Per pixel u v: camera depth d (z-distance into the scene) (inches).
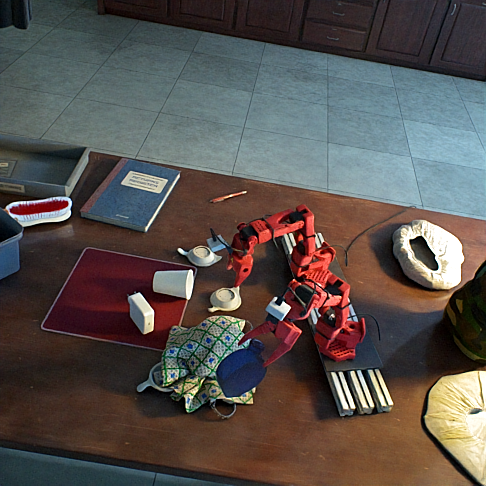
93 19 201.41
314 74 191.84
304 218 54.69
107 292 57.61
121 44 187.50
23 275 57.87
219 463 45.14
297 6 197.35
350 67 201.82
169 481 75.02
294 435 48.09
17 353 50.42
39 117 143.13
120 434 45.82
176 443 45.93
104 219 66.04
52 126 140.67
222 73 181.20
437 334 60.03
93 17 202.93
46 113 145.19
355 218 74.56
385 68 206.19
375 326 59.60
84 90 158.14
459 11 193.46
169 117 153.19
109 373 50.20
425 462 47.92
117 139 140.40
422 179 147.20
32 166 72.71
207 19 203.07
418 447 48.96
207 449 45.92
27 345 51.24
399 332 59.43
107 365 50.83
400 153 156.61
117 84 164.07
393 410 51.59
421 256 70.20
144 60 180.14
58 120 143.35
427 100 188.69
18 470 73.22
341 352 53.42
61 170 72.96
